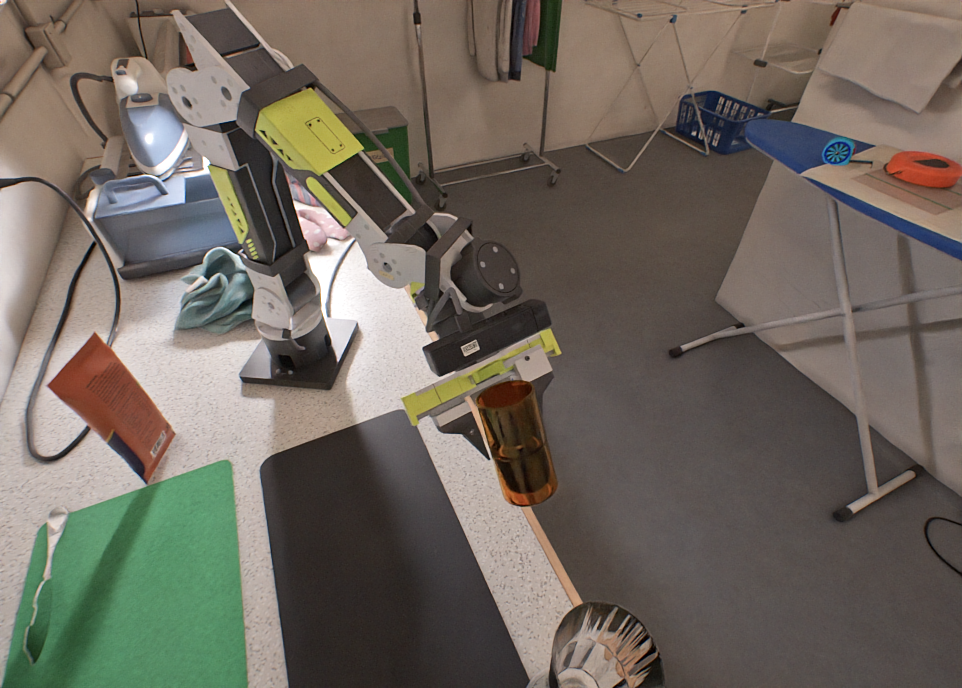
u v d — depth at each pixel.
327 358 0.738
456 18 2.656
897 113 1.407
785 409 1.796
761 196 1.879
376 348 0.777
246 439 0.649
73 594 0.506
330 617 0.491
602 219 2.781
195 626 0.485
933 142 1.352
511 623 0.493
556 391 1.846
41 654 0.469
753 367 1.950
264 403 0.694
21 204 0.914
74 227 1.027
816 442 1.693
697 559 1.395
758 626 1.274
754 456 1.648
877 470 1.616
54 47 1.214
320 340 0.722
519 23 2.284
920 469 1.587
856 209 1.170
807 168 1.288
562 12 2.888
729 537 1.443
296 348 0.685
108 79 0.969
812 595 1.331
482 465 0.625
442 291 0.488
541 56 2.591
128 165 0.937
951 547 1.437
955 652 1.244
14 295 0.799
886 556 1.413
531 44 2.391
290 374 0.708
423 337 0.797
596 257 2.501
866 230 1.568
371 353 0.769
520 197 2.959
